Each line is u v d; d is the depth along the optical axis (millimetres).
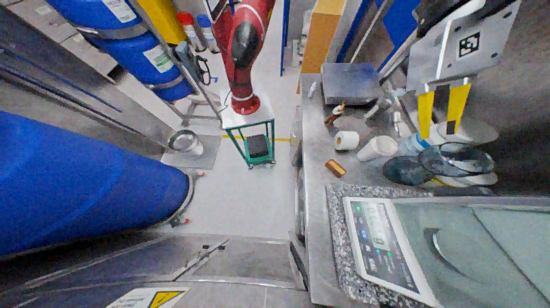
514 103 449
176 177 1145
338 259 397
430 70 255
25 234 592
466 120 447
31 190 543
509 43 478
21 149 538
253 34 458
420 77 267
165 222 1168
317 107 720
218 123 1805
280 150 1611
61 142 613
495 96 476
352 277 362
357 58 736
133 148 1288
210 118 1676
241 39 454
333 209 439
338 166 517
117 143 1179
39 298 496
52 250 916
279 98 2018
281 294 454
